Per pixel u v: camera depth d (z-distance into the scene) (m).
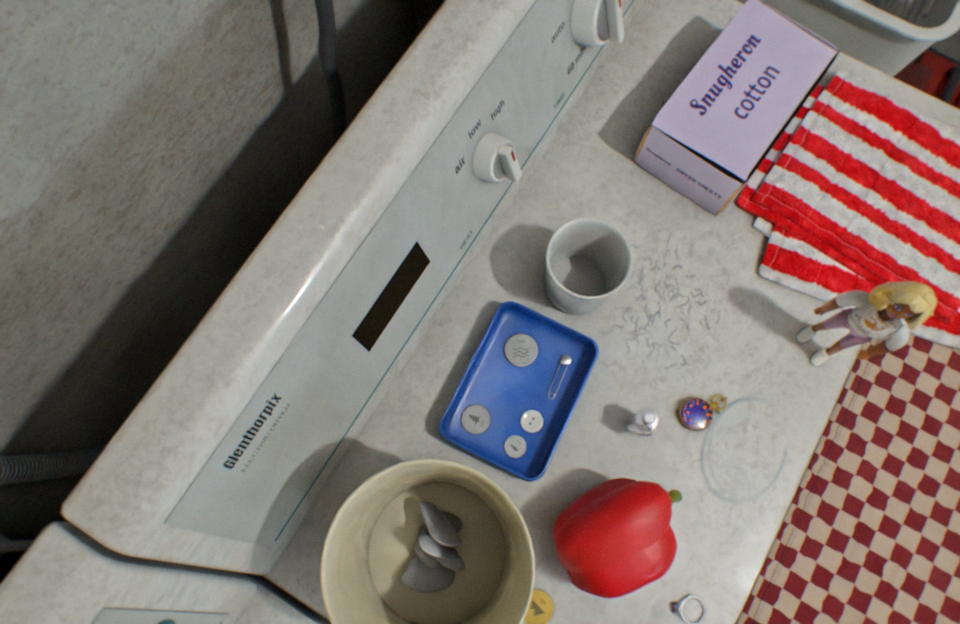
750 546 0.497
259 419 0.407
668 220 0.569
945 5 0.748
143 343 0.690
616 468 0.511
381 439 0.514
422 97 0.437
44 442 0.629
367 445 0.512
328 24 0.541
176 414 0.377
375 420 0.518
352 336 0.454
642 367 0.534
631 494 0.440
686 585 0.489
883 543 0.499
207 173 0.635
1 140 0.424
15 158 0.440
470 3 0.459
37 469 0.593
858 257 0.546
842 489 0.509
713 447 0.517
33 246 0.492
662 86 0.606
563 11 0.515
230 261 0.761
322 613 0.479
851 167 0.569
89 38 0.442
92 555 0.357
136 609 0.384
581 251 0.545
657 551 0.433
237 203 0.710
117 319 0.629
